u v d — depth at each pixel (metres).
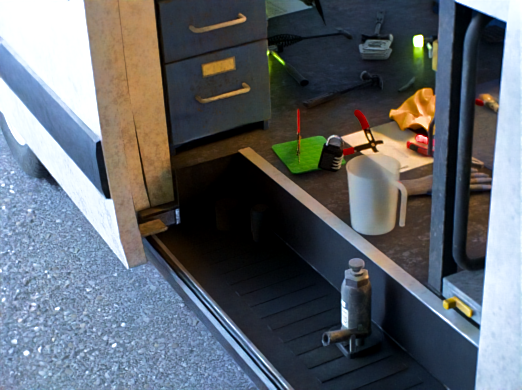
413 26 3.224
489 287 1.212
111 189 2.271
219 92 2.524
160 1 2.361
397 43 3.110
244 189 2.607
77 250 3.277
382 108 2.721
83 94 2.236
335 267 2.263
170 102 2.474
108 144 2.219
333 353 2.084
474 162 2.401
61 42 2.281
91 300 3.041
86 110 2.249
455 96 1.773
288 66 2.963
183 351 2.795
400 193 2.325
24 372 2.764
